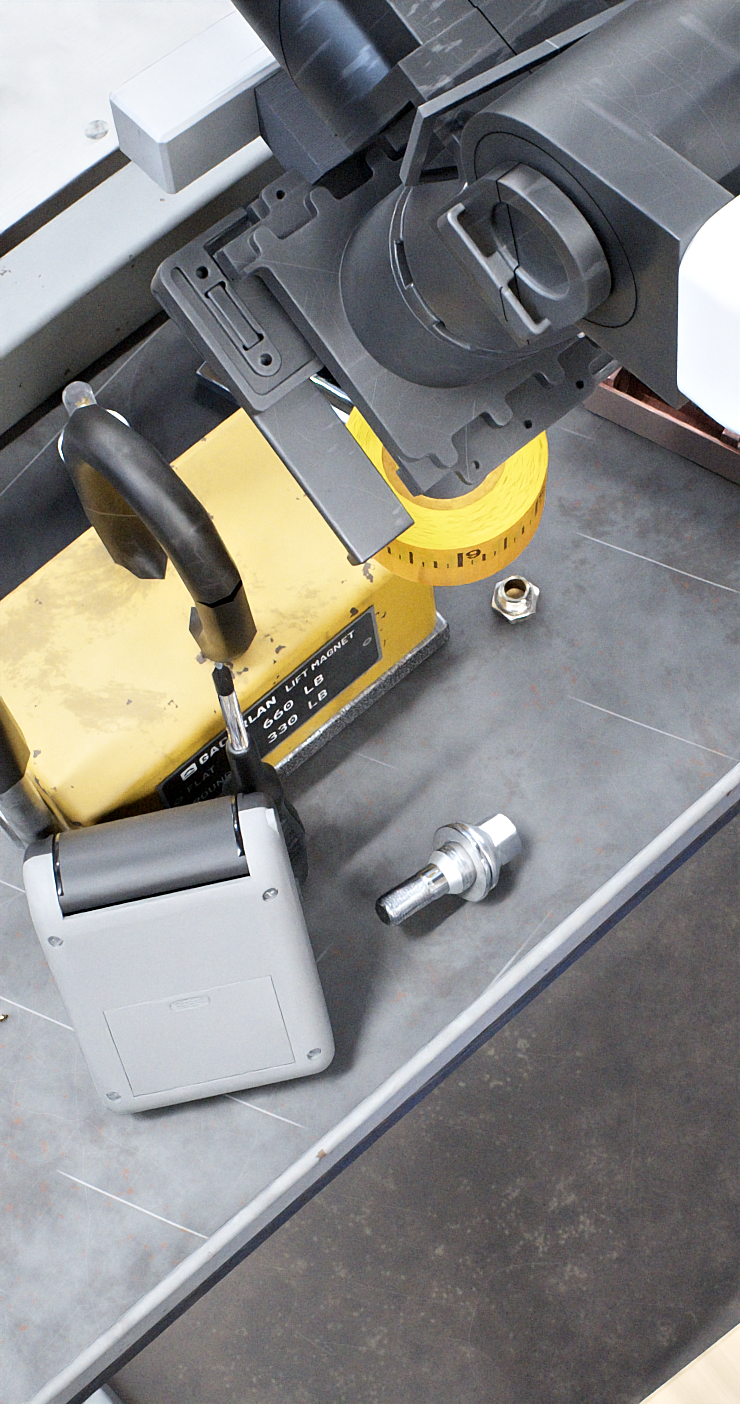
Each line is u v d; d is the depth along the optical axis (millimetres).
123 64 1410
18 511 829
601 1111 1378
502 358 524
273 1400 1320
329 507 582
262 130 549
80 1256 733
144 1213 738
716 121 391
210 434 743
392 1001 762
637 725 795
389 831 783
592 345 588
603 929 777
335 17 449
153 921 673
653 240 384
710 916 1420
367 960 767
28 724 706
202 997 700
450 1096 1383
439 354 530
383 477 645
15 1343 723
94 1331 724
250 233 551
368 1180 1365
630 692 799
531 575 816
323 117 475
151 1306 703
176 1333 1334
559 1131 1374
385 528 588
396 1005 761
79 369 844
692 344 403
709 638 806
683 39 395
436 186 479
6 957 769
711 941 1414
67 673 712
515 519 642
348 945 769
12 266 809
